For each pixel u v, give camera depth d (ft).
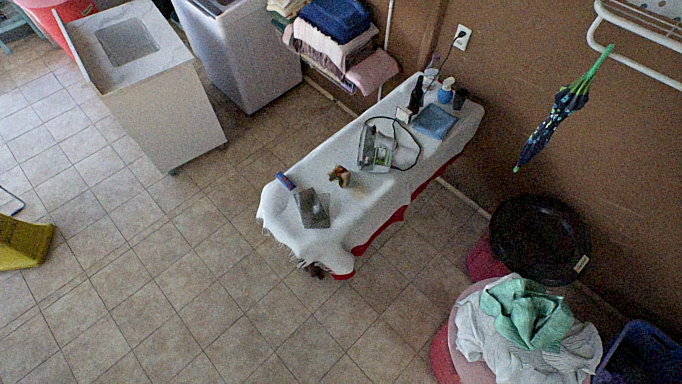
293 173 5.377
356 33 6.602
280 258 7.728
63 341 6.866
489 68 5.739
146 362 6.671
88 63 6.764
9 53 11.196
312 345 6.819
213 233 8.036
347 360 6.684
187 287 7.402
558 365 4.151
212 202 8.463
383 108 6.068
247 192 8.600
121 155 9.176
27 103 10.130
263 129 9.634
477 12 5.304
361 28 6.623
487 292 4.416
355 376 6.546
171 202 8.455
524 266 5.606
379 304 7.219
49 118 9.836
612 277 6.551
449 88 5.920
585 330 4.373
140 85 6.645
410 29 6.449
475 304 4.582
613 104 4.701
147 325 7.013
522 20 4.895
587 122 5.104
